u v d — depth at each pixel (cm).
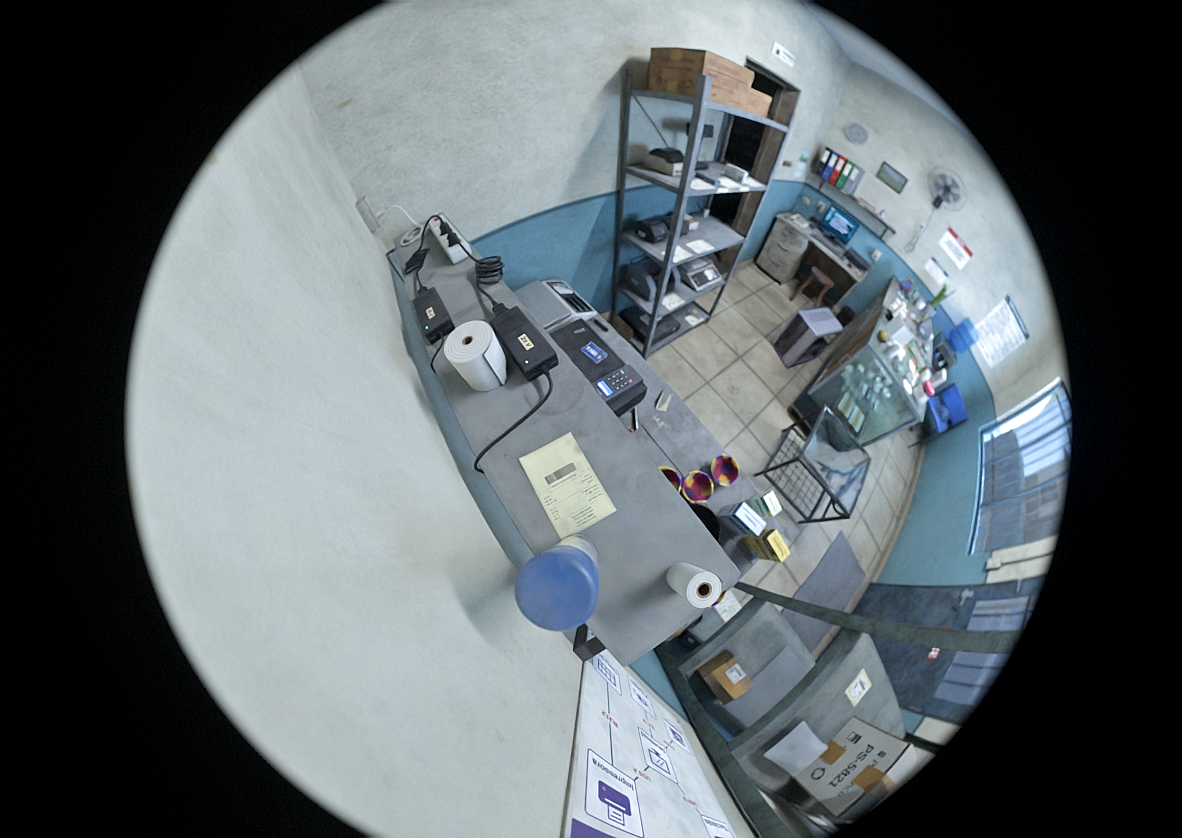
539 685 15.9
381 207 52.0
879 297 170.8
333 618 6.2
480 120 46.1
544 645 22.7
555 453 34.6
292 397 10.4
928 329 100.3
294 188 10.7
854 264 162.2
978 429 83.1
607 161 85.4
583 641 31.9
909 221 90.0
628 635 26.2
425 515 20.9
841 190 124.5
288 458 8.5
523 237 100.4
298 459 9.3
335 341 18.5
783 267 222.5
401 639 9.1
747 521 69.7
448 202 67.1
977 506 58.4
